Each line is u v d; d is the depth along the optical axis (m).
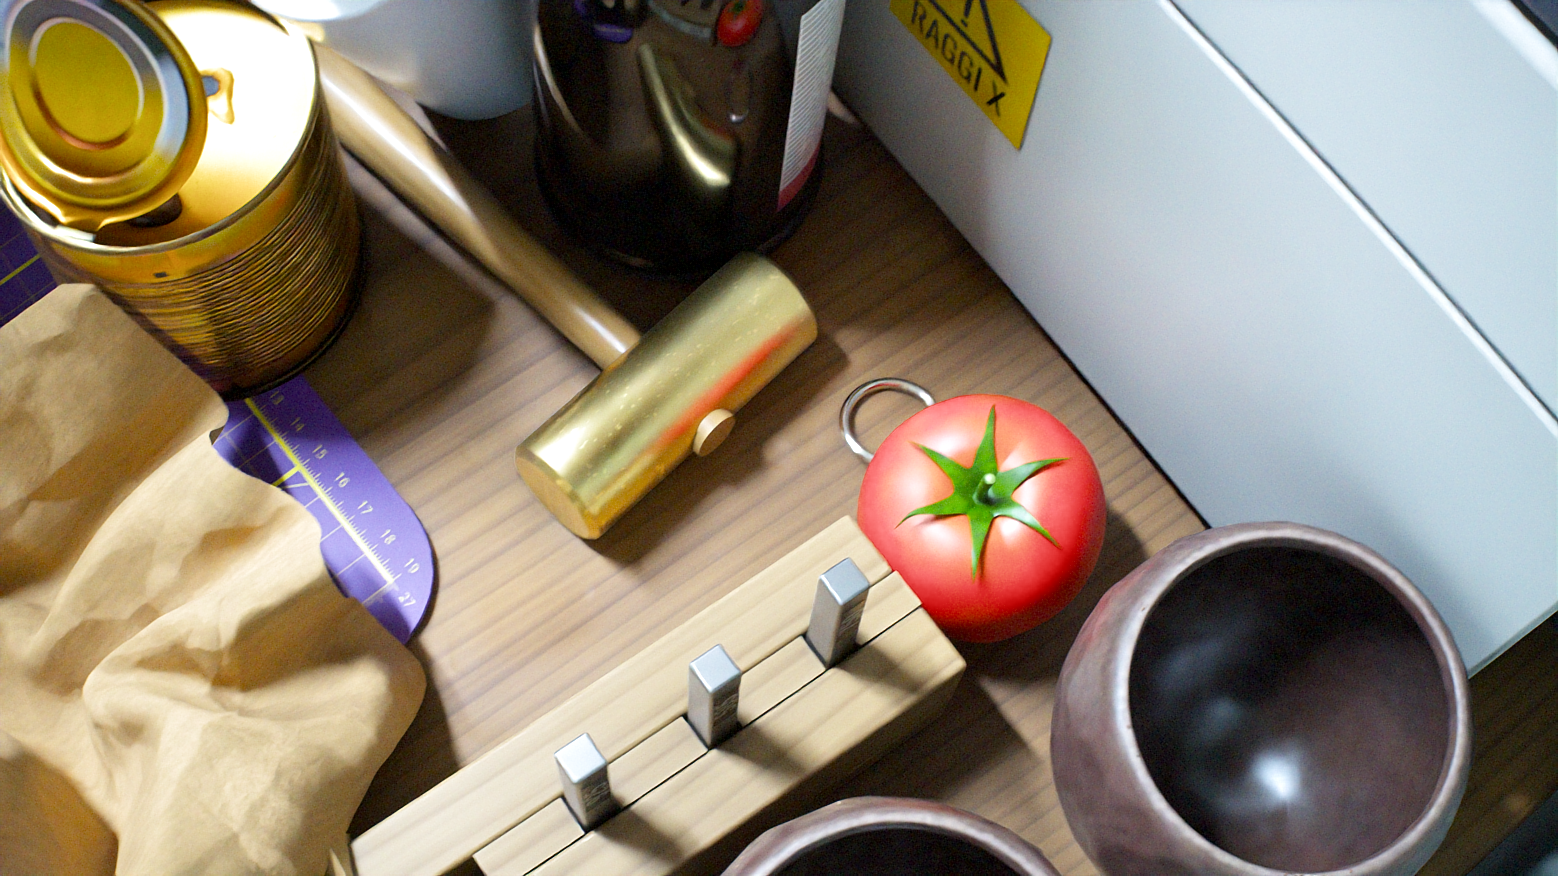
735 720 0.389
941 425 0.423
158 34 0.366
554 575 0.450
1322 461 0.385
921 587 0.414
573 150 0.440
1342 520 0.390
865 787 0.430
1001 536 0.411
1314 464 0.388
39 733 0.422
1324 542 0.367
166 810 0.360
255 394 0.462
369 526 0.450
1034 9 0.385
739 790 0.389
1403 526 0.370
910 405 0.472
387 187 0.494
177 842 0.354
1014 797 0.431
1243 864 0.339
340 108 0.481
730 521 0.457
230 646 0.403
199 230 0.406
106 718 0.392
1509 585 0.346
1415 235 0.315
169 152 0.384
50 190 0.394
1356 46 0.301
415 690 0.422
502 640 0.442
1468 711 0.353
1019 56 0.401
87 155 0.390
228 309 0.423
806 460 0.465
